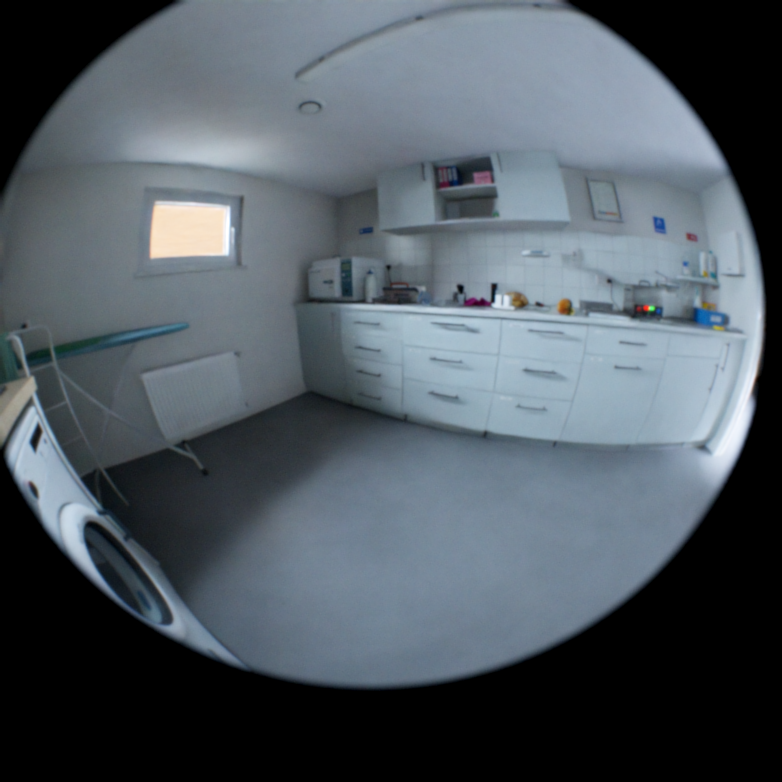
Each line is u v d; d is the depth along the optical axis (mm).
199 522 641
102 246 764
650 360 699
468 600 329
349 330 1817
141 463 887
